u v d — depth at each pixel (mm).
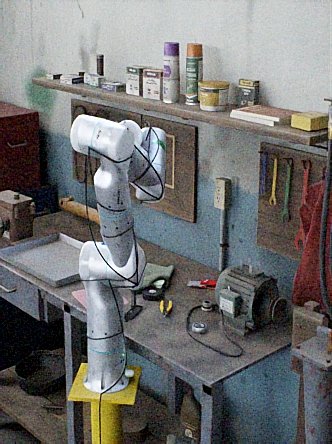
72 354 2932
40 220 3737
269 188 2867
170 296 2897
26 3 3953
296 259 2824
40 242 3397
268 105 2833
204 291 2944
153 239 3477
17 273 3096
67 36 3725
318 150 2693
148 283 2956
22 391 3593
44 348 4151
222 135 3038
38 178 3984
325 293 1914
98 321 2443
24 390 3579
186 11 3077
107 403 2523
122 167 2207
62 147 3916
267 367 3060
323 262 1905
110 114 3531
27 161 3916
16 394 3567
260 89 2850
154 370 3633
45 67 3915
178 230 3335
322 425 2229
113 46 3467
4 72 4233
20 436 3675
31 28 3955
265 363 3064
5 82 4243
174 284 3006
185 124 3168
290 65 2725
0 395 3557
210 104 2802
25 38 4014
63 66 3792
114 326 2455
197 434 3119
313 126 2483
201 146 3139
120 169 2217
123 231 2309
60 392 3589
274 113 2626
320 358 2158
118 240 2320
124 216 2288
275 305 2530
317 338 2275
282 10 2712
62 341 4233
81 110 3700
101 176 2230
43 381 3674
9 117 3793
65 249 3352
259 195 2912
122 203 2264
